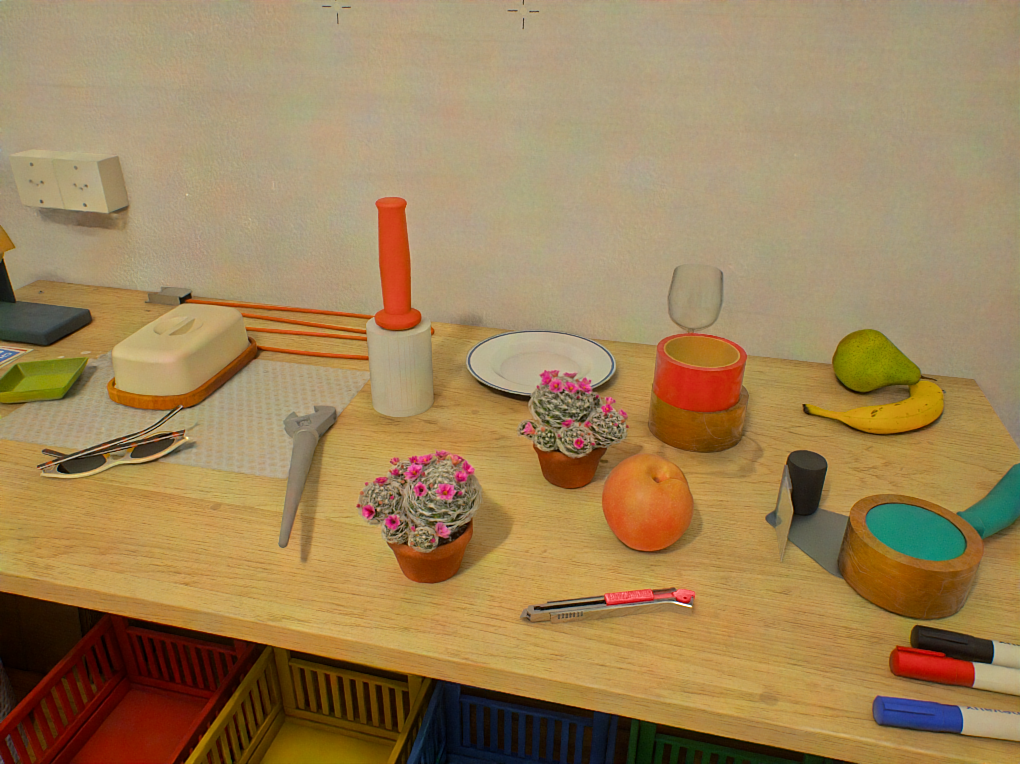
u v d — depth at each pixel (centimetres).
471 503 62.1
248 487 76.1
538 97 96.9
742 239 99.0
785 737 53.2
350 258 113.0
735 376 79.9
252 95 105.3
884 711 51.9
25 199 115.9
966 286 95.3
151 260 121.2
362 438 84.4
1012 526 72.2
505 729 129.8
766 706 53.9
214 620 61.6
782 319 102.4
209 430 85.5
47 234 123.5
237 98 106.0
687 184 97.5
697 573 65.9
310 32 99.7
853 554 63.5
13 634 150.8
